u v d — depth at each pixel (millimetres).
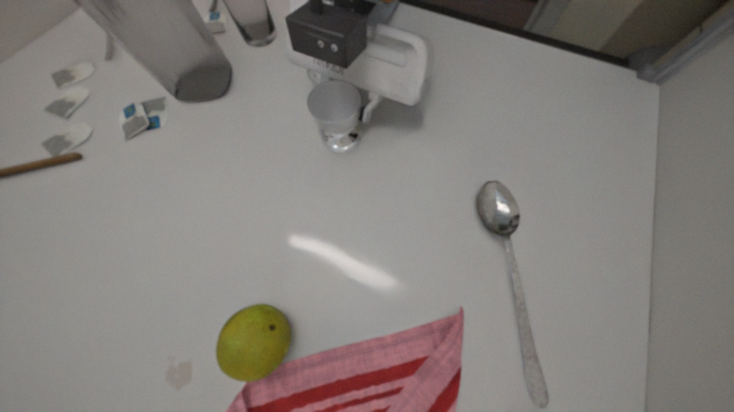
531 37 478
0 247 323
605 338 284
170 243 325
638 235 329
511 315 293
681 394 238
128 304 297
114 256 319
